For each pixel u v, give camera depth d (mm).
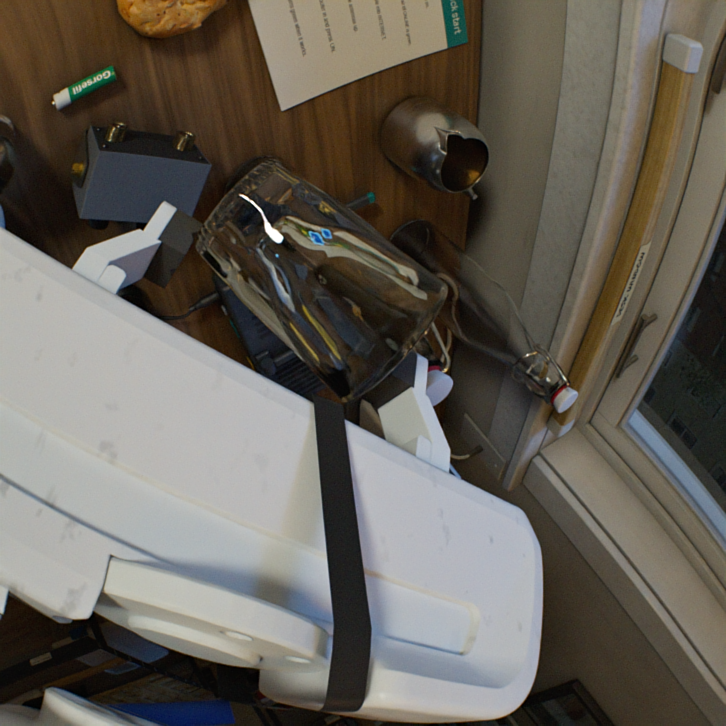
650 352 616
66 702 76
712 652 566
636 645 735
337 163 498
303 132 454
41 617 2121
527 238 607
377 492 143
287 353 571
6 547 81
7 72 261
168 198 359
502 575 156
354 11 382
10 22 242
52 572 86
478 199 654
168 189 354
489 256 692
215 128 406
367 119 478
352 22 390
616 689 852
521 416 770
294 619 100
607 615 794
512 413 789
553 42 413
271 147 448
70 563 89
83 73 303
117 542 97
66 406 103
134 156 321
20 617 2022
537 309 628
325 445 136
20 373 99
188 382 124
